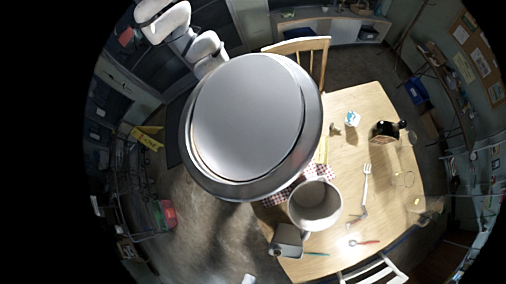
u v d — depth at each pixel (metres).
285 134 0.158
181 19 0.163
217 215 1.145
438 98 1.159
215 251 1.018
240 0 0.761
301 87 0.180
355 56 1.621
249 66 0.170
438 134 1.167
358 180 0.519
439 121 1.206
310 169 0.535
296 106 0.157
